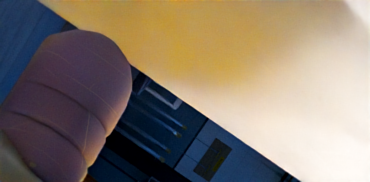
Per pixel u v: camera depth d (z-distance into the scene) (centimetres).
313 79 20.7
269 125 22.2
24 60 596.4
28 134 16.8
